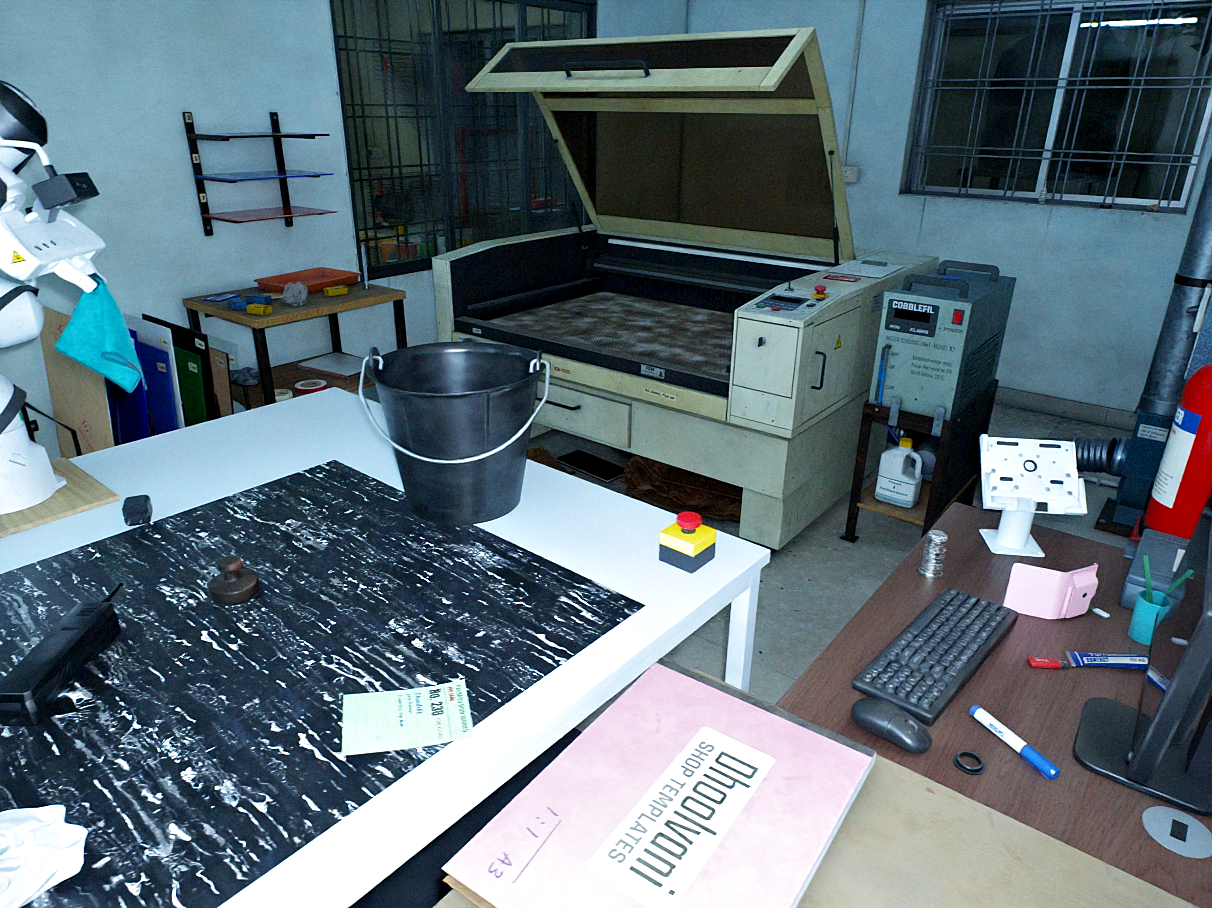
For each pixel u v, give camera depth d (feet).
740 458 9.533
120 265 9.518
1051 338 14.385
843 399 9.683
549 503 4.967
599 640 3.696
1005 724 3.762
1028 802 3.339
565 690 3.378
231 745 3.066
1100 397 14.190
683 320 12.044
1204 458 5.121
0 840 2.561
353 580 4.136
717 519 10.855
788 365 8.472
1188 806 3.291
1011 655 4.239
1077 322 14.054
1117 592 4.806
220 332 10.670
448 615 3.861
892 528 10.670
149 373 9.088
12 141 3.382
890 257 11.152
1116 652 4.272
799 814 2.748
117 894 2.485
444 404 4.264
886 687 3.890
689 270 12.430
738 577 4.240
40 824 2.676
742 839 2.652
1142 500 10.220
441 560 4.326
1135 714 3.776
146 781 2.899
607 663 3.544
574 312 12.425
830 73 15.341
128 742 3.075
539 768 5.749
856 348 9.591
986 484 5.052
